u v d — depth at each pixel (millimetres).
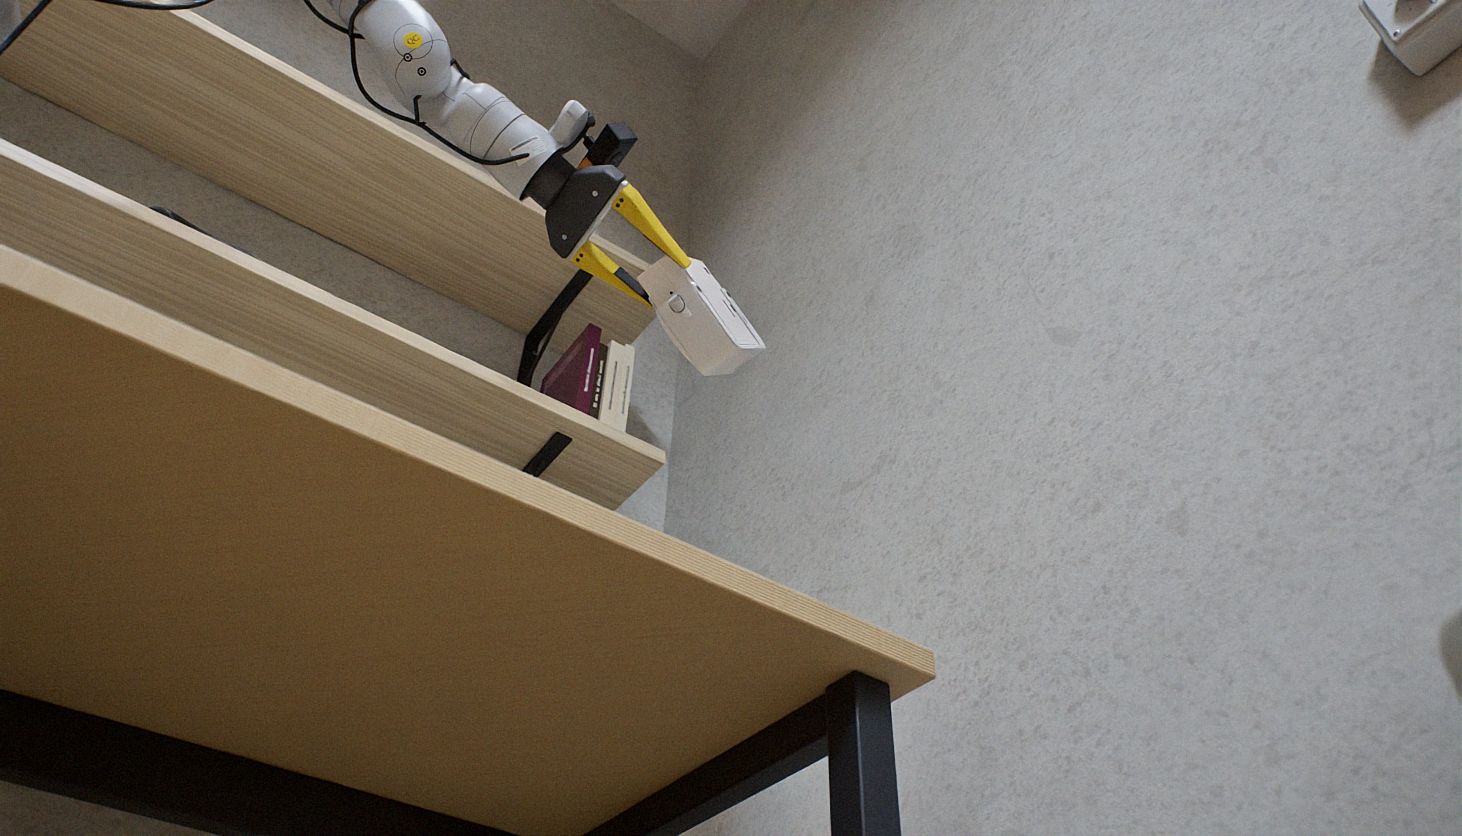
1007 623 999
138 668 948
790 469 1466
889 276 1455
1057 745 892
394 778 1100
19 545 810
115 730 1021
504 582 819
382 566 810
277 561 811
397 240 1653
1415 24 833
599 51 2442
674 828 1064
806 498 1398
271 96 1474
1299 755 719
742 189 2081
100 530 791
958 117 1475
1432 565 697
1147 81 1156
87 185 1171
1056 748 892
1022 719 936
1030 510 1035
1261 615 785
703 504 1650
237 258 1235
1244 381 885
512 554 791
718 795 1000
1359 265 837
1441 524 703
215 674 950
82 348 648
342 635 889
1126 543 919
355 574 820
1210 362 923
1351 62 928
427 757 1059
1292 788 714
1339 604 739
